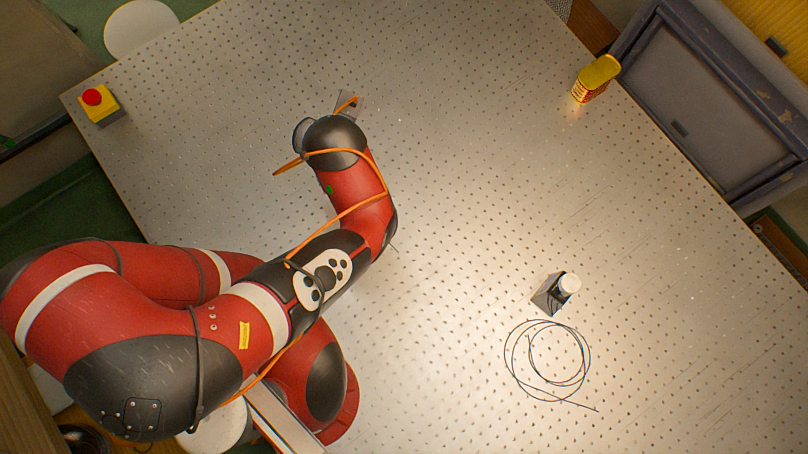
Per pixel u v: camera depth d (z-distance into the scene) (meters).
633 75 1.817
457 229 1.306
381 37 1.428
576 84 1.333
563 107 1.376
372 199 0.789
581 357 1.224
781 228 2.151
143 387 0.473
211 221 1.305
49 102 1.877
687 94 1.680
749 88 1.428
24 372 1.261
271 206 1.314
